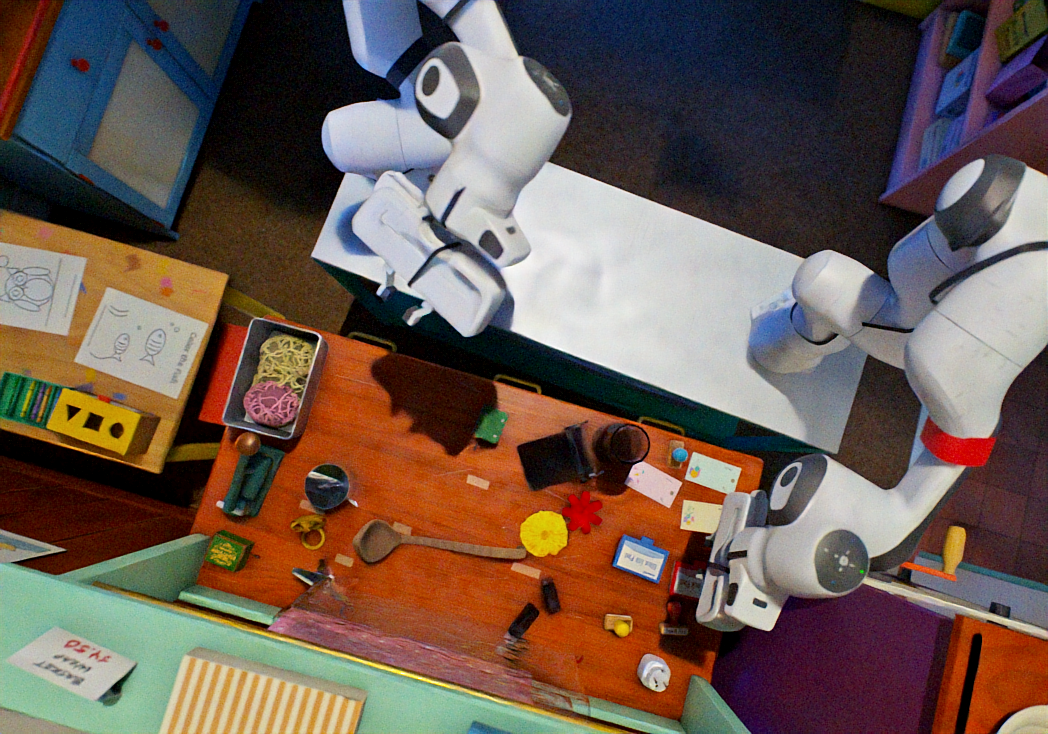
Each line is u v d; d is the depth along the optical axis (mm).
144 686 726
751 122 2320
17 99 1400
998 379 699
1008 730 703
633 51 2326
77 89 1562
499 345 2045
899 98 2357
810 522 771
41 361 1613
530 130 646
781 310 1319
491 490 1259
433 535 1245
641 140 2294
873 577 1196
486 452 1266
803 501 793
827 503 777
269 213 2204
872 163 2326
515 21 2317
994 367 692
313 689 706
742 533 890
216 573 1219
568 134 2283
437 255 734
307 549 1231
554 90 652
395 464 1255
